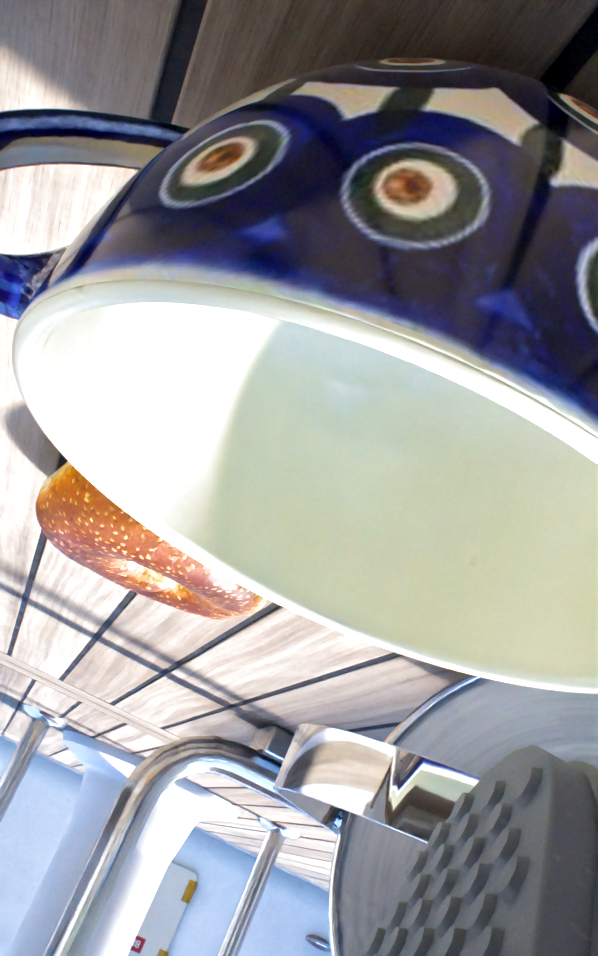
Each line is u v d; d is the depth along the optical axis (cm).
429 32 14.9
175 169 12.3
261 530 19.9
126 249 11.7
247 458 19.9
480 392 10.2
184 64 17.7
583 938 6.0
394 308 10.2
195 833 228.5
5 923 213.3
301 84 12.9
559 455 18.9
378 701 52.4
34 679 103.9
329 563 20.0
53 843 219.8
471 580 19.4
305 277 10.4
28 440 38.5
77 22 17.7
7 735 203.3
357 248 10.5
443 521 20.0
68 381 16.2
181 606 41.4
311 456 20.3
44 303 12.6
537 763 7.5
